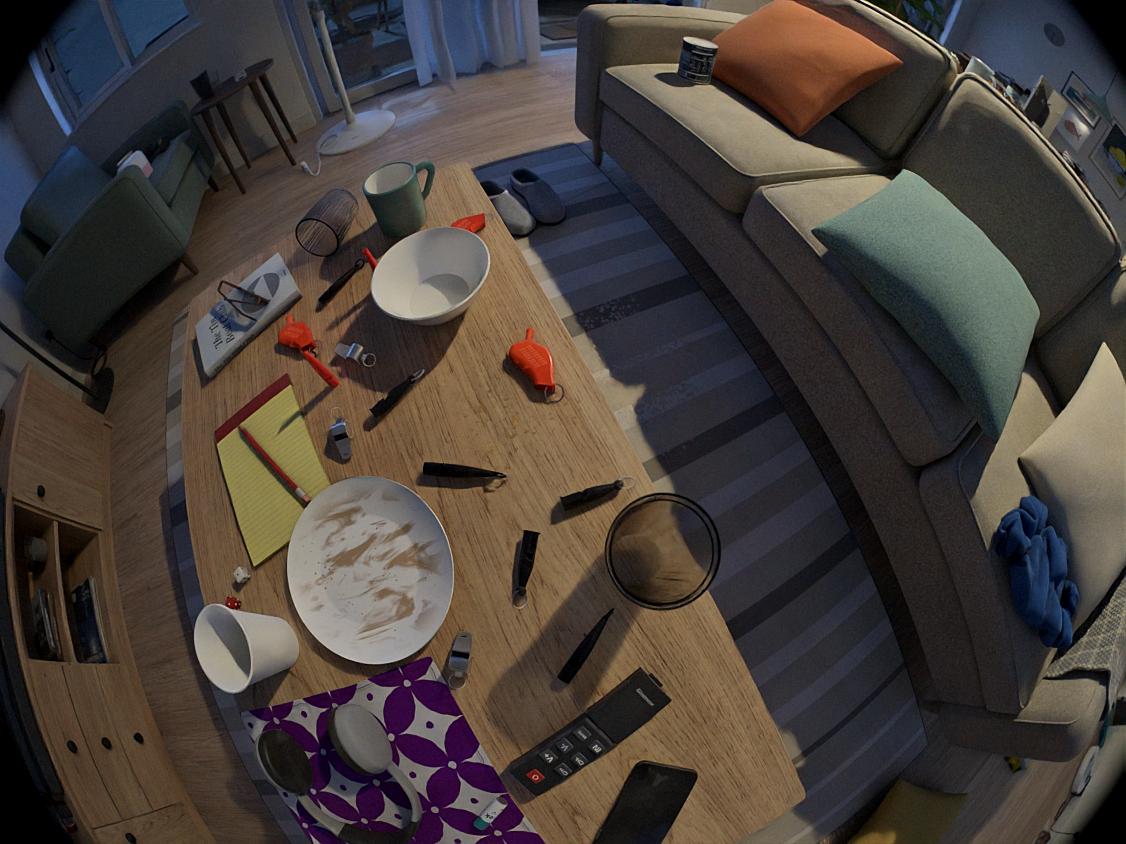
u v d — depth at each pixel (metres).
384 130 1.379
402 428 0.461
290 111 1.336
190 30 0.582
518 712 0.354
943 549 0.491
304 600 0.371
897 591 0.777
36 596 0.335
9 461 0.314
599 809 0.310
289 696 0.337
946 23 1.487
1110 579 0.222
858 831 0.492
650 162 0.919
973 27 1.317
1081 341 0.378
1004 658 0.341
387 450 0.451
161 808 0.318
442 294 0.520
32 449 0.428
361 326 0.511
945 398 0.478
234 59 0.892
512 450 0.454
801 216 0.600
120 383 0.945
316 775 0.300
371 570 0.396
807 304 0.650
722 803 0.307
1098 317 0.316
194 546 0.391
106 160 0.704
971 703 0.432
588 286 1.054
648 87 0.759
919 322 0.450
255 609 0.372
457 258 0.518
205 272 1.119
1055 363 0.465
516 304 0.524
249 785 0.541
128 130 0.748
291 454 0.436
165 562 0.745
